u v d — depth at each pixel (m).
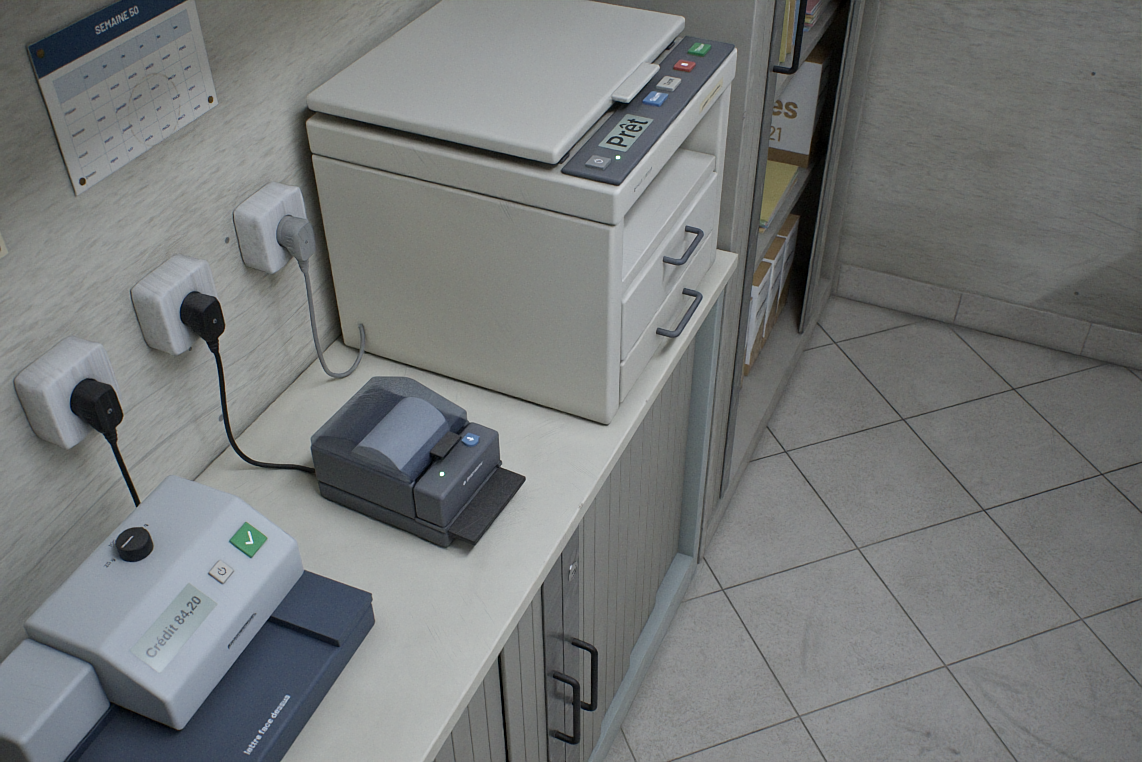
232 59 1.217
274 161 1.332
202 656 1.034
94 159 1.072
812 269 2.539
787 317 2.713
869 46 2.440
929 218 2.665
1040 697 1.972
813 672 2.015
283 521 1.298
